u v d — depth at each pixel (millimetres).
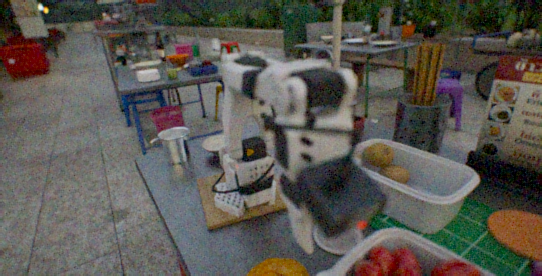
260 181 408
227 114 362
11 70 5036
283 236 412
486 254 358
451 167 441
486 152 516
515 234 377
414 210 393
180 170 608
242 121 367
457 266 257
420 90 539
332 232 161
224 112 367
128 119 2373
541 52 2116
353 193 168
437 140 545
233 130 366
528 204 444
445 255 288
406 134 555
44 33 6660
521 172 478
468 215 425
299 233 255
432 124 527
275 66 235
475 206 442
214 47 7218
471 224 407
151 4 2579
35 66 5182
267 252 386
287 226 430
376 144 490
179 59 1886
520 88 451
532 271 294
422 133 537
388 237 320
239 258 379
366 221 174
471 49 2487
